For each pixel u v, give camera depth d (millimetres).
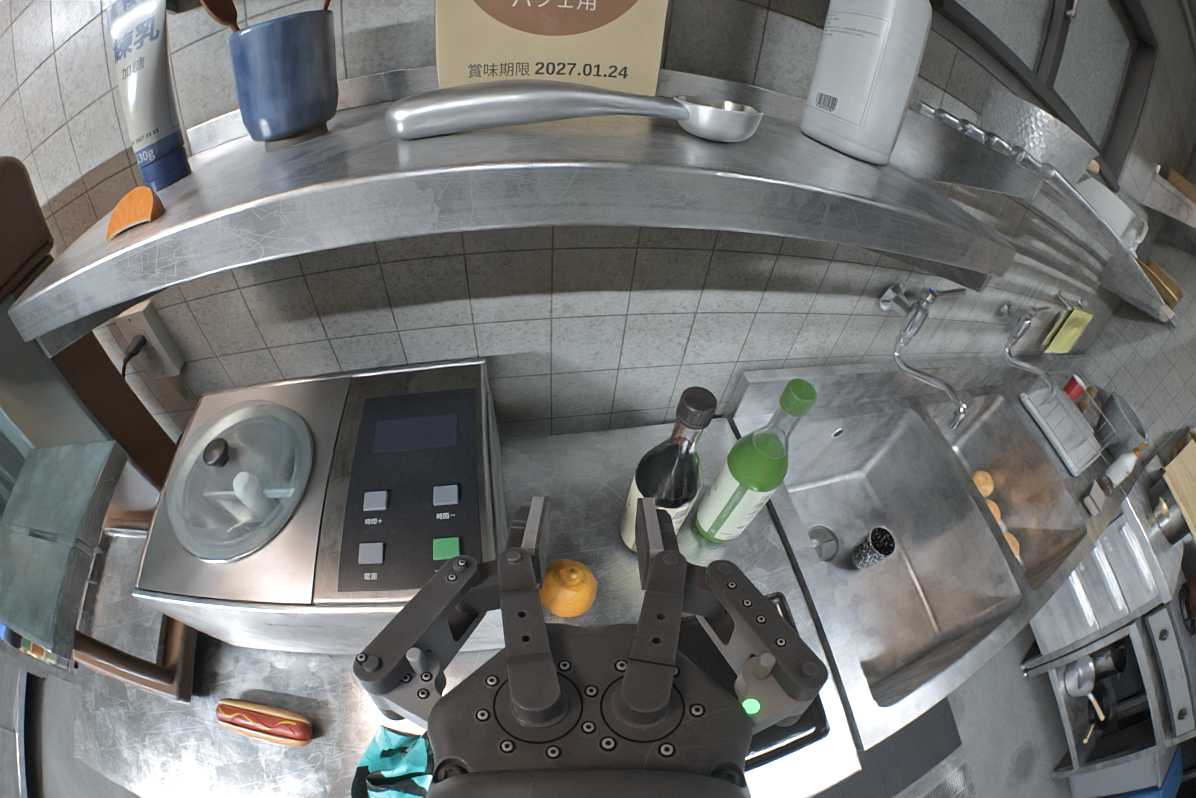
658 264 494
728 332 603
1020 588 473
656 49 210
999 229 510
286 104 151
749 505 458
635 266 490
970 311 674
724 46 301
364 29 230
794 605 485
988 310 684
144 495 341
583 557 519
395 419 387
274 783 249
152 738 210
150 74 100
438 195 132
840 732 360
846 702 393
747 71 322
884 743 861
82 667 210
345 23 219
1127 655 591
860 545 748
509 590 123
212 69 193
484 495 344
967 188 443
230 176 144
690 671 97
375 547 294
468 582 126
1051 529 669
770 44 299
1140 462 735
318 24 133
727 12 273
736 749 74
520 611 110
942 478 696
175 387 441
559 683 93
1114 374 902
